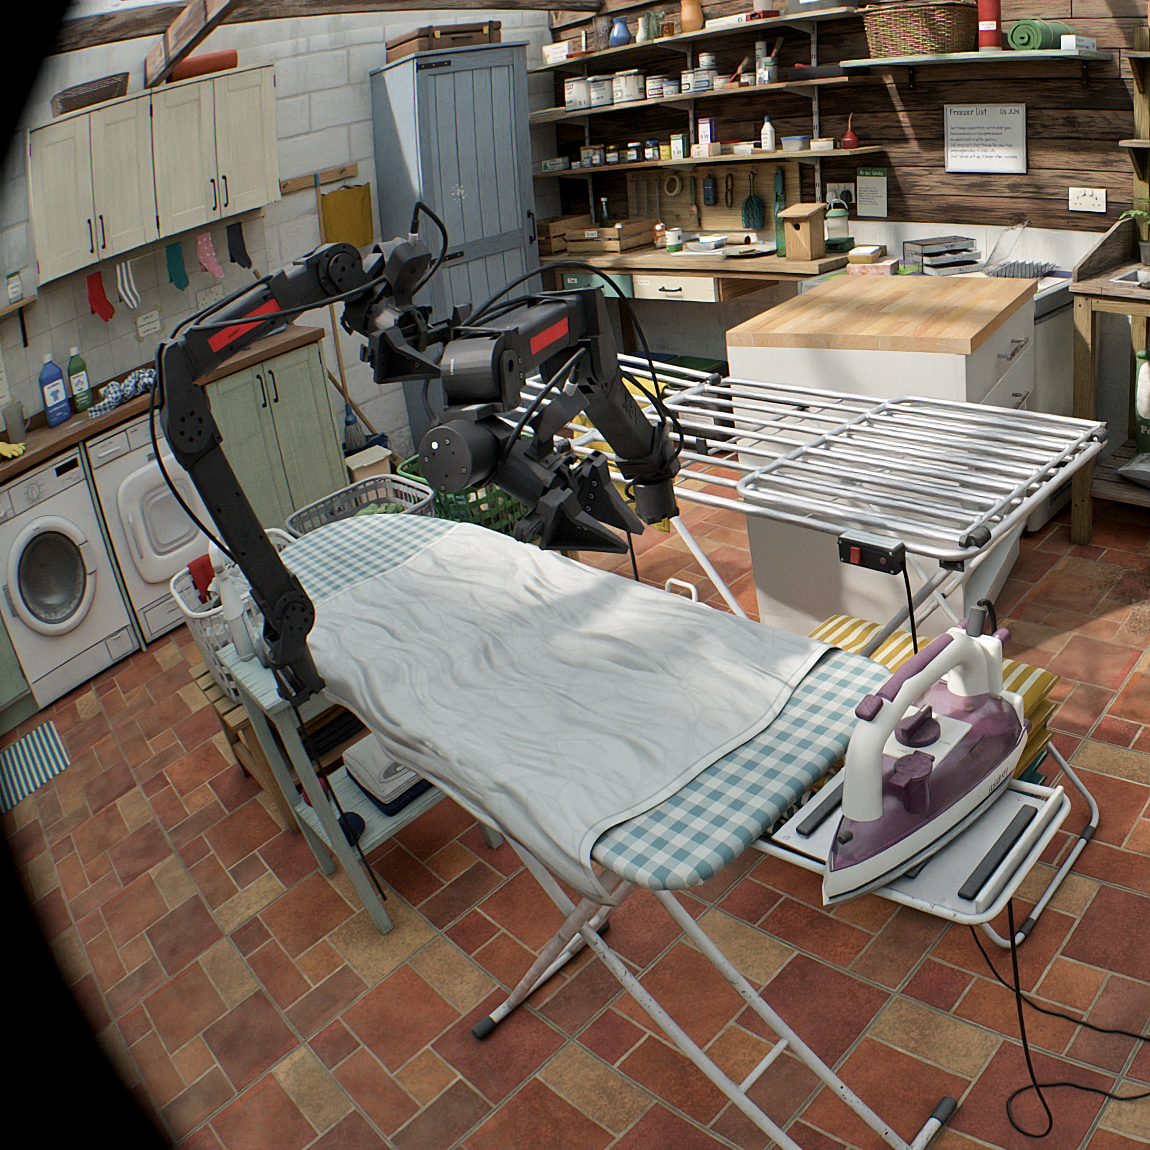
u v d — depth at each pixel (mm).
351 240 3566
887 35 3290
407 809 1688
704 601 3001
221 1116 1010
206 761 1991
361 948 1535
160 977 1256
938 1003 1602
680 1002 1563
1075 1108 1378
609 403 1124
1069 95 3385
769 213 4171
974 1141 1317
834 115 3857
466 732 860
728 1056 1457
